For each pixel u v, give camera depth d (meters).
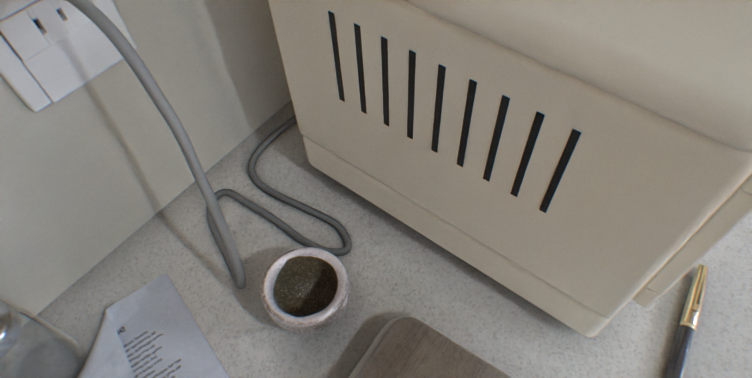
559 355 0.349
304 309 0.353
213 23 0.367
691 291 0.367
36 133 0.300
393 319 0.346
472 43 0.224
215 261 0.390
